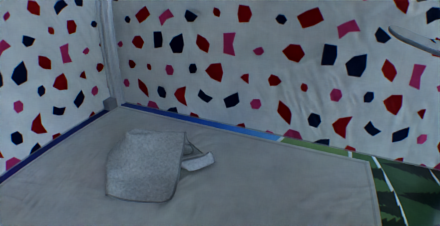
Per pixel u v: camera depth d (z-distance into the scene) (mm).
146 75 513
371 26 274
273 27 346
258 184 322
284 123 420
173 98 510
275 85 393
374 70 301
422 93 273
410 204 251
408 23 241
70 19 396
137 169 339
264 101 418
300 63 355
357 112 345
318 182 317
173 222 263
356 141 369
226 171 349
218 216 272
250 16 353
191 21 402
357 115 348
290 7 318
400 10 239
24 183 299
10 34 282
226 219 267
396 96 299
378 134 342
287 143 415
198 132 452
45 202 271
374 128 342
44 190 292
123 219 262
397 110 308
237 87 429
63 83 423
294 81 374
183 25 413
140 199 293
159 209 281
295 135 421
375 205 262
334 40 312
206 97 470
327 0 287
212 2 368
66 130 453
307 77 361
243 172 346
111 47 505
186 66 455
